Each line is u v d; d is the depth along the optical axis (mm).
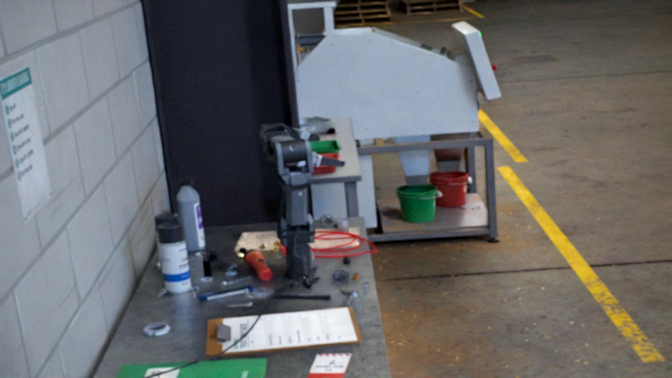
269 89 3648
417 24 17778
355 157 4401
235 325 2507
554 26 16112
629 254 5392
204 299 2702
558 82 10885
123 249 2817
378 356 2284
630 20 16253
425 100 5714
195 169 3726
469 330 4542
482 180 7085
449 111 5735
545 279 5108
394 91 5695
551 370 4095
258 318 2530
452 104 5724
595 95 9996
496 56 13168
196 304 2677
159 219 2817
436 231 5726
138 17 3371
